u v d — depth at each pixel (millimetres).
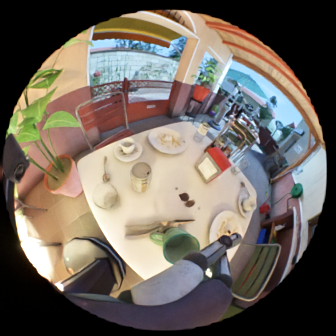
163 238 224
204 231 307
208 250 59
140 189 295
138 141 467
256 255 304
